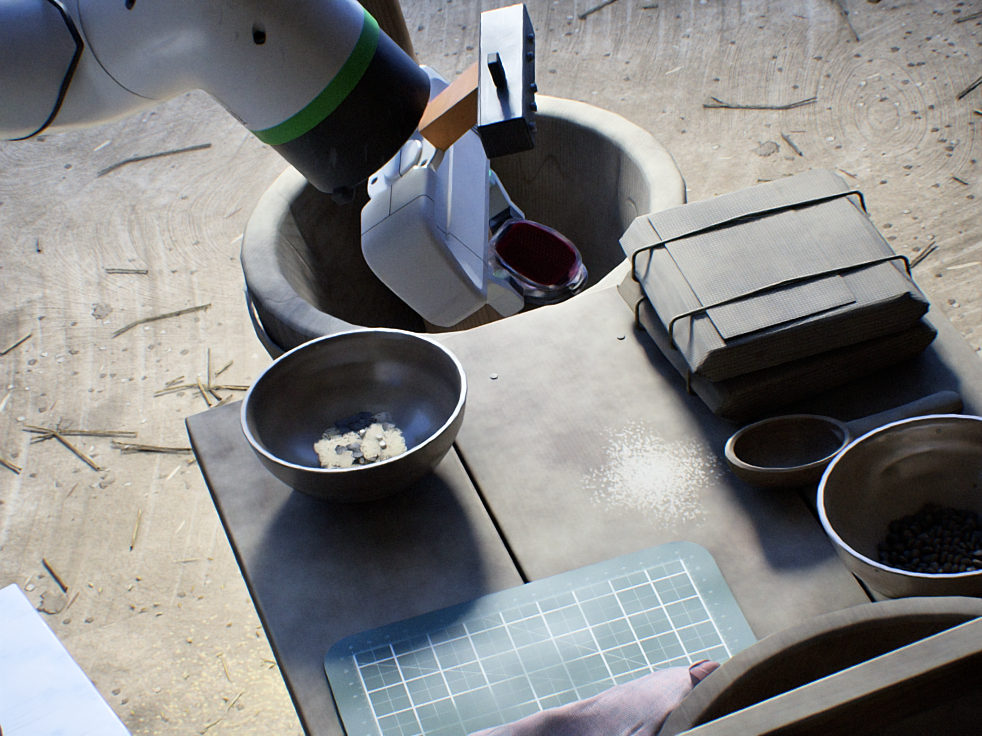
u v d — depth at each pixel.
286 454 2.028
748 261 2.052
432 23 3.704
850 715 1.600
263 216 2.389
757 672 1.683
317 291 2.424
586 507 1.974
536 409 2.067
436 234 1.734
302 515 2.010
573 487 1.993
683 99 3.476
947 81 3.424
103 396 3.166
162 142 3.568
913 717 1.707
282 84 1.707
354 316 2.474
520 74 1.741
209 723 2.728
